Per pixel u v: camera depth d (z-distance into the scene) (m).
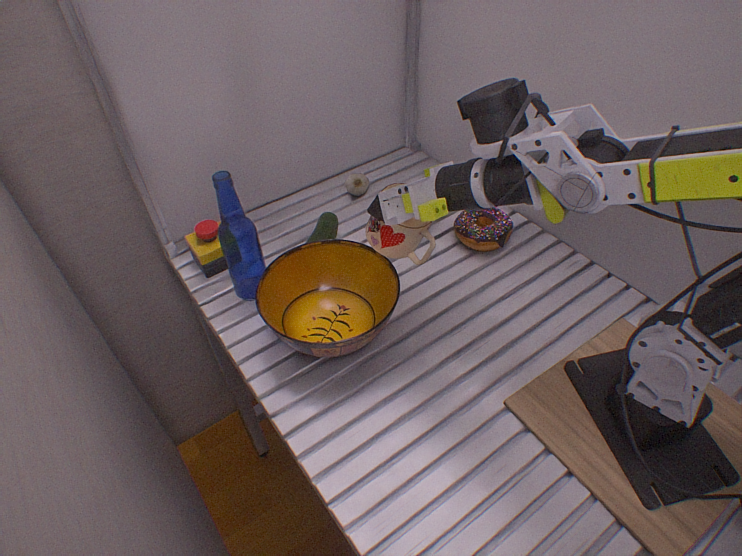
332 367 0.730
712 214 0.663
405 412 0.675
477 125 0.522
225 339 0.772
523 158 0.496
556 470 0.611
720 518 0.574
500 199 0.551
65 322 0.728
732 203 0.635
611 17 0.659
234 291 0.845
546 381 0.693
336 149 1.049
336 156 1.060
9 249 0.598
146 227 1.053
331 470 0.632
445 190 0.596
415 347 0.751
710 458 0.595
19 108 0.793
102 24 0.673
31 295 0.588
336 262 0.794
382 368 0.726
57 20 0.758
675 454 0.601
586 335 0.758
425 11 0.940
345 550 1.305
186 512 0.924
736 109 0.584
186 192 0.897
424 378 0.726
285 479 1.446
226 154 0.902
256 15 0.792
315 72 0.915
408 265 0.878
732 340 0.461
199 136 0.851
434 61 0.982
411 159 1.123
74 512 0.344
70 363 0.608
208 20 0.753
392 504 0.588
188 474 1.400
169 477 0.958
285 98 0.909
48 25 0.754
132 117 0.767
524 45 0.793
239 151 0.914
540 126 0.524
